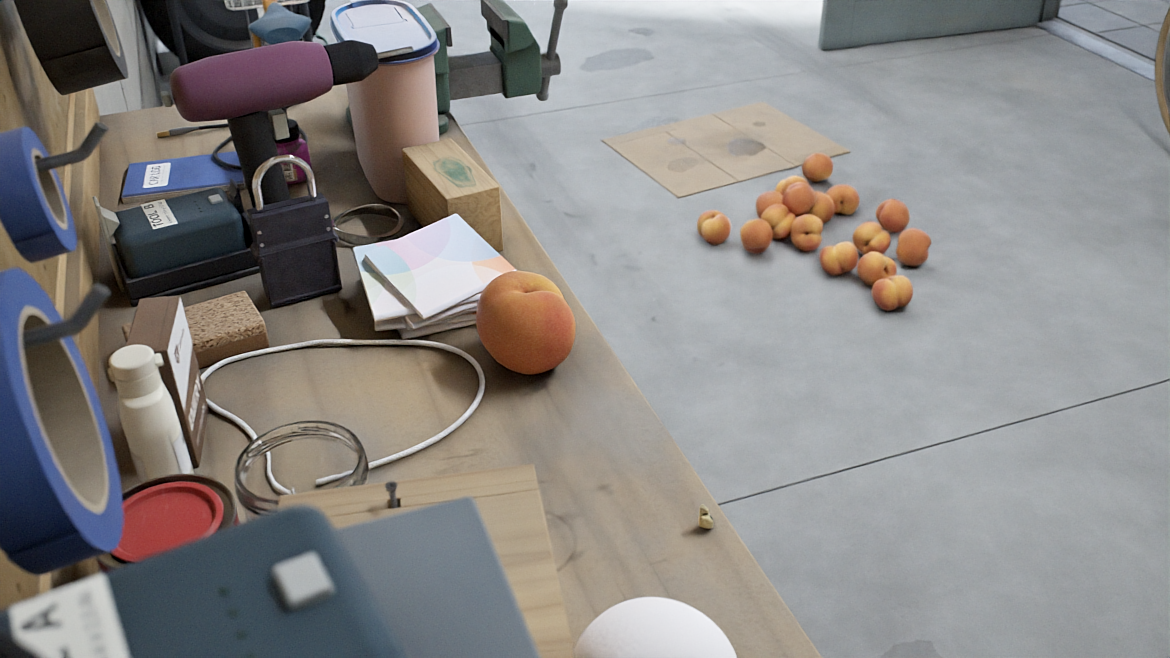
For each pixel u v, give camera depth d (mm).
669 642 587
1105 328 2489
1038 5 4132
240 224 1057
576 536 776
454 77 1355
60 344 442
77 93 1322
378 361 955
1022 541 1940
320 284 1037
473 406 891
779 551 1930
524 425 879
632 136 3382
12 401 361
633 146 3322
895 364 2386
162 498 687
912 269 2714
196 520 670
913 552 1923
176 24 3265
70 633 261
